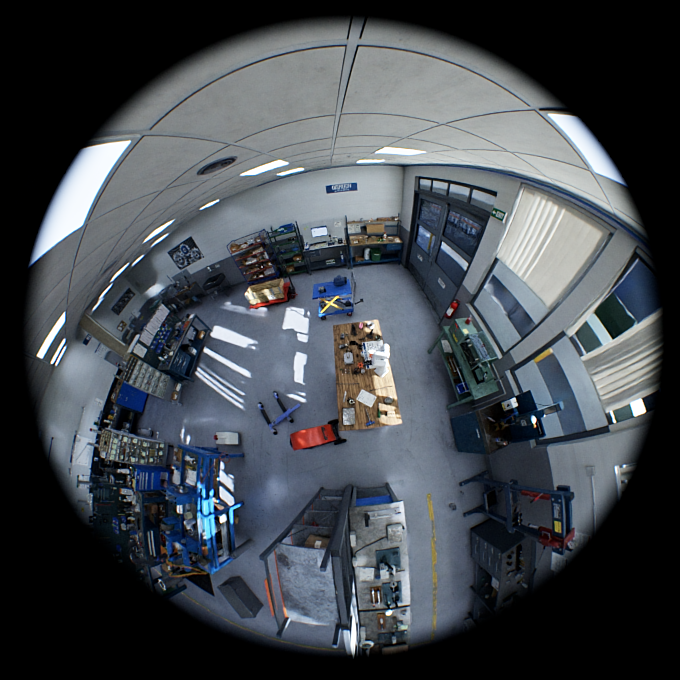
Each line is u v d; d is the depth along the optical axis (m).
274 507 1.581
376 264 5.060
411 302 3.841
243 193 2.920
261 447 2.220
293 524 0.779
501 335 1.654
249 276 5.331
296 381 2.941
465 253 2.103
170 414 2.539
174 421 2.435
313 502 1.334
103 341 1.341
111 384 1.740
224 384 3.011
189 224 3.068
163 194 0.434
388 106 0.250
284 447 2.223
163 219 0.990
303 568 0.378
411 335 3.265
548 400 0.837
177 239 3.280
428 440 2.049
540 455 0.696
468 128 0.260
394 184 3.156
